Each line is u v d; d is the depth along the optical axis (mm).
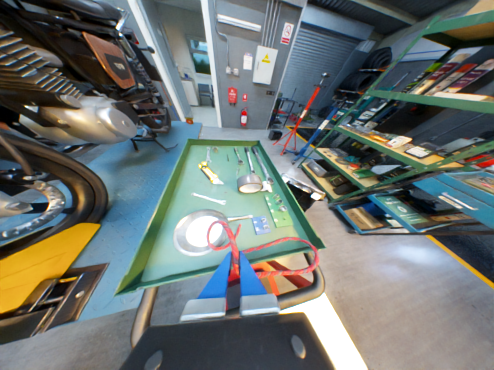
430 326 696
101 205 484
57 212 348
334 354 213
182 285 703
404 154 761
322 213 1237
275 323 57
